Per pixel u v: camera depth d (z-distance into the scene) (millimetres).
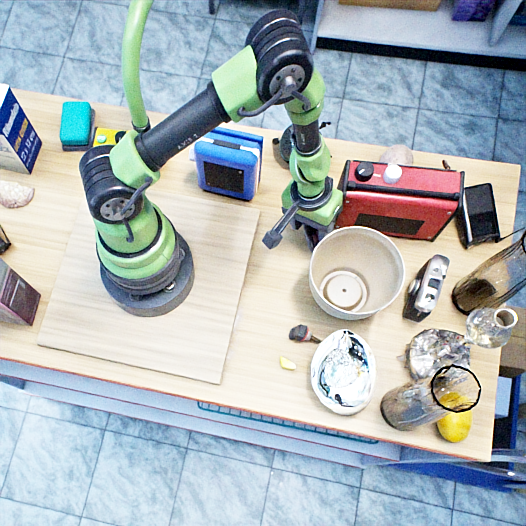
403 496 1651
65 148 959
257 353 851
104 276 838
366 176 772
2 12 2231
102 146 584
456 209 773
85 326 868
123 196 584
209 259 884
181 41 2143
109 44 2160
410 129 1977
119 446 1745
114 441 1750
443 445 798
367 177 774
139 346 853
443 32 1944
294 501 1667
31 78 2141
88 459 1741
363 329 851
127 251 697
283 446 1574
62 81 2129
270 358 848
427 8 1960
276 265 888
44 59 2161
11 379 1574
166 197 919
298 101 530
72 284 888
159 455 1729
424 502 1643
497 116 1967
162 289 827
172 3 2192
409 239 885
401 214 810
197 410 1233
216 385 842
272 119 2026
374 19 1978
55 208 942
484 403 810
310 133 601
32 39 2189
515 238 1843
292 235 900
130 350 852
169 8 2187
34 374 1280
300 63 474
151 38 2155
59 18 2207
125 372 857
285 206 788
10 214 944
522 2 1849
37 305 893
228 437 1591
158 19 2176
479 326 655
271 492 1678
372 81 2040
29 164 949
